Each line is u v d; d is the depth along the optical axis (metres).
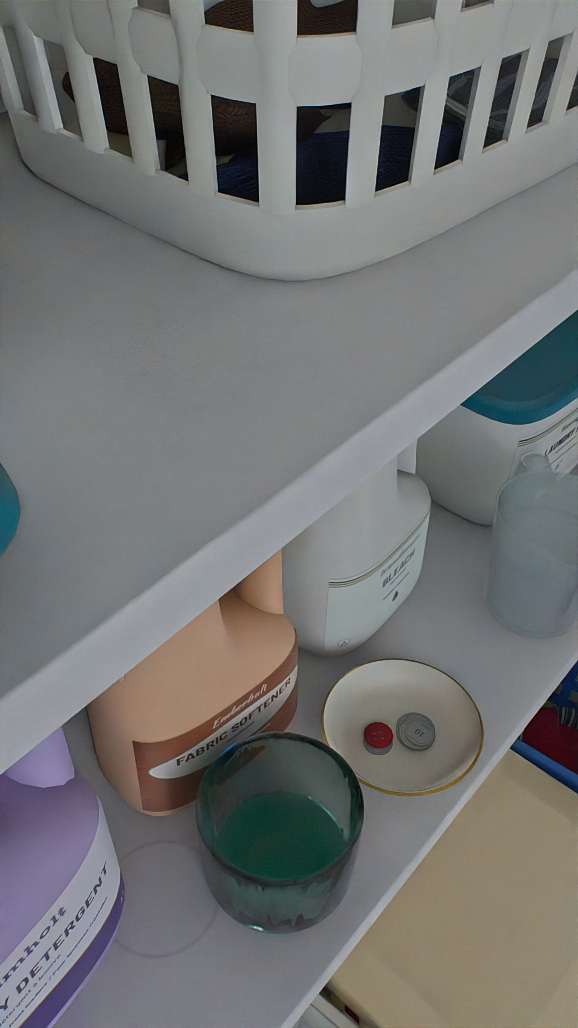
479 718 0.529
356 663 0.585
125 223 0.289
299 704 0.560
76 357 0.230
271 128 0.224
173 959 0.446
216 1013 0.428
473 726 0.530
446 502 0.689
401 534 0.556
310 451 0.202
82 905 0.394
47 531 0.181
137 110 0.247
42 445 0.202
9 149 0.335
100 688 0.171
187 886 0.473
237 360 0.230
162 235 0.274
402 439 0.226
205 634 0.423
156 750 0.454
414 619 0.614
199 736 0.463
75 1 0.241
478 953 0.880
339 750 0.525
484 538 0.674
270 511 0.191
